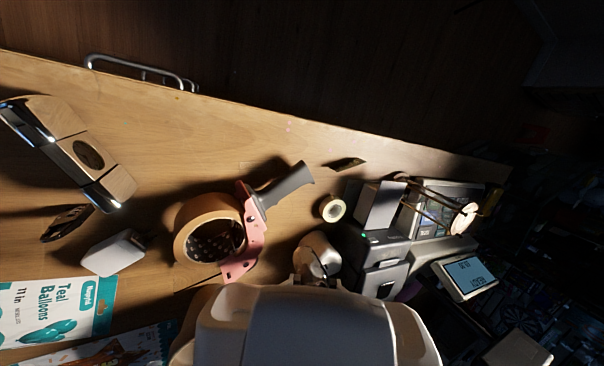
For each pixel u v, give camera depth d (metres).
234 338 0.135
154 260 0.300
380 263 0.376
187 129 0.253
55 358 0.290
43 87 0.189
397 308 0.185
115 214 0.255
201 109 0.251
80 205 0.236
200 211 0.242
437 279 0.806
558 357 2.120
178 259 0.244
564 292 2.445
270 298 0.087
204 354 0.137
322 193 0.394
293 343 0.078
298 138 0.325
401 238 0.412
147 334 0.342
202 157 0.274
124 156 0.236
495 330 2.478
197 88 0.763
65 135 0.176
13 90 0.182
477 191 0.602
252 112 0.279
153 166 0.253
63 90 0.196
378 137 0.401
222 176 0.295
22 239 0.225
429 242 0.538
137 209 0.264
